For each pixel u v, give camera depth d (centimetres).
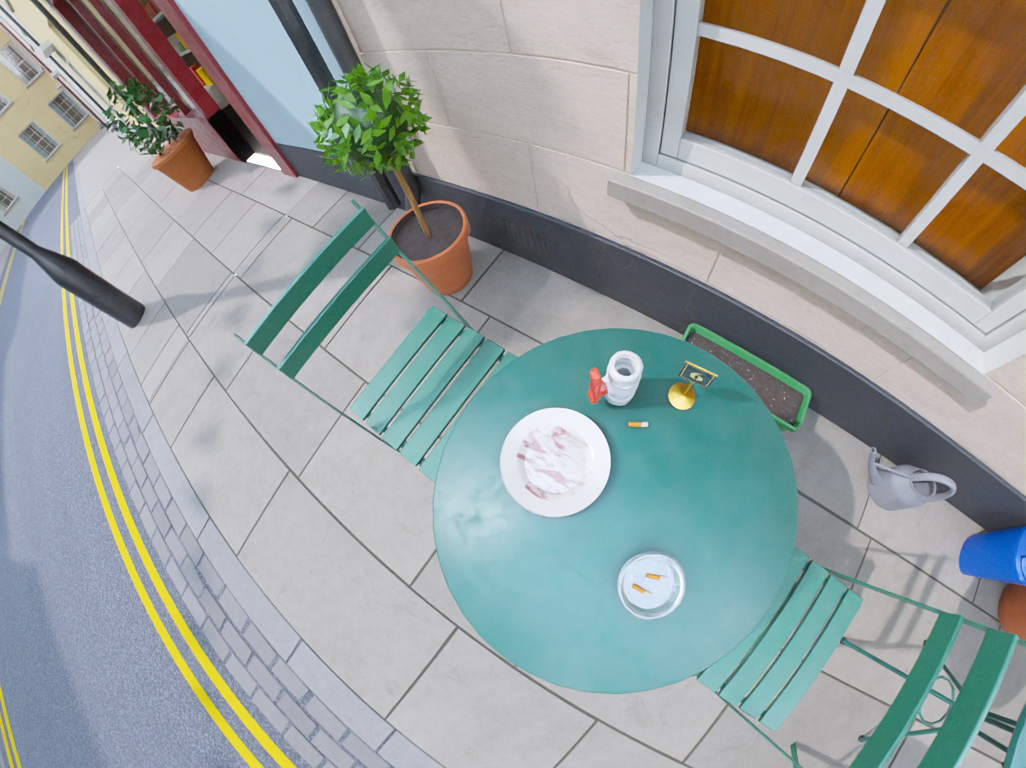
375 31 84.6
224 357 177.3
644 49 59.5
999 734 51.1
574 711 97.8
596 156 91.9
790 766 73.6
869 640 83.7
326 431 149.6
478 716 101.4
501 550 55.5
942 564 84.3
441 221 144.3
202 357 181.8
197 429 164.3
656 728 90.7
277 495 142.8
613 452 58.0
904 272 62.1
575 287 153.1
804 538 103.7
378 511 133.7
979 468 69.8
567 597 51.4
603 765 88.3
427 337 103.0
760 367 115.7
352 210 197.9
